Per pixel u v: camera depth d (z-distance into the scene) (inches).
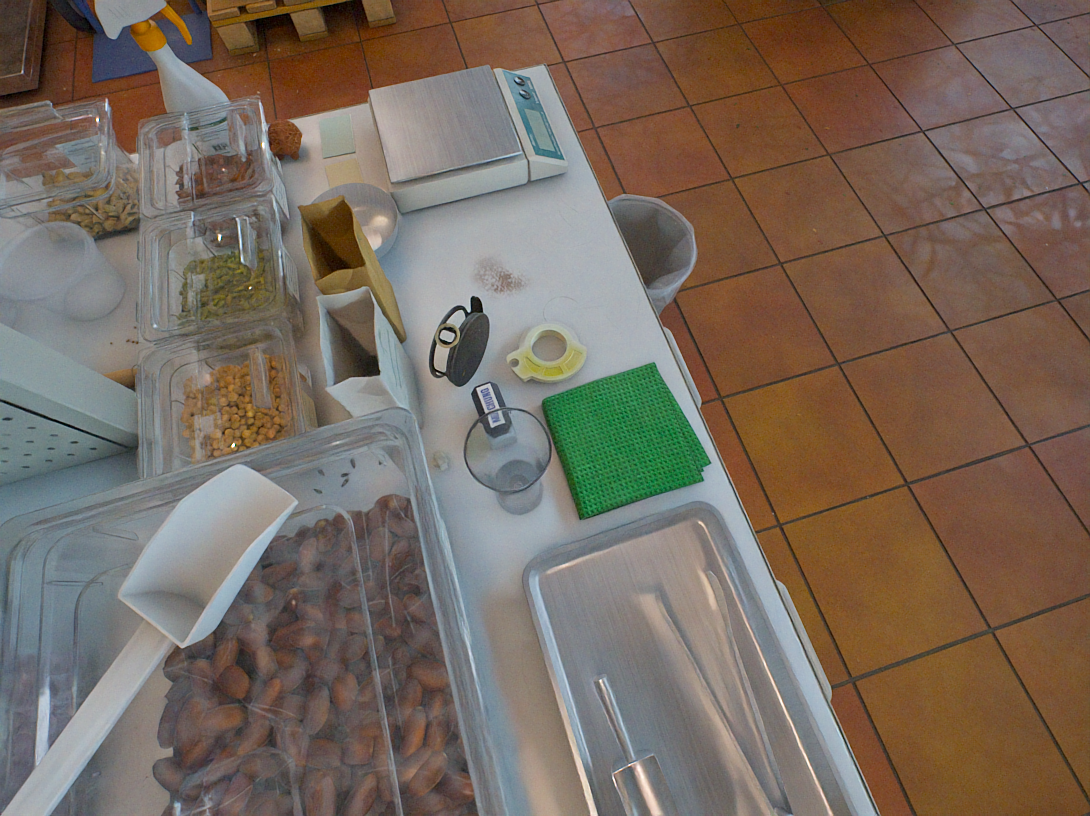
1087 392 50.82
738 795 18.93
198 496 13.59
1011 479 47.69
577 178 30.25
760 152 63.31
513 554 22.29
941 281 55.91
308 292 27.52
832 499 47.23
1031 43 70.02
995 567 44.82
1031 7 72.84
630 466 23.21
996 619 43.27
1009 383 51.30
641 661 20.63
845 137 64.05
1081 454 48.48
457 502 23.18
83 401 20.79
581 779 18.40
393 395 20.56
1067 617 43.25
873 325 53.99
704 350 53.18
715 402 50.99
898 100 66.39
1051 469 47.99
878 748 39.96
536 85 33.25
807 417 50.25
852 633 43.03
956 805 38.54
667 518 22.04
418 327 26.61
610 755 19.45
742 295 55.61
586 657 20.71
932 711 40.84
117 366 26.01
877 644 42.69
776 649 19.92
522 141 28.75
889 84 67.44
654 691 20.23
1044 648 42.40
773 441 49.39
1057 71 67.91
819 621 43.41
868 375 51.85
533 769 19.35
